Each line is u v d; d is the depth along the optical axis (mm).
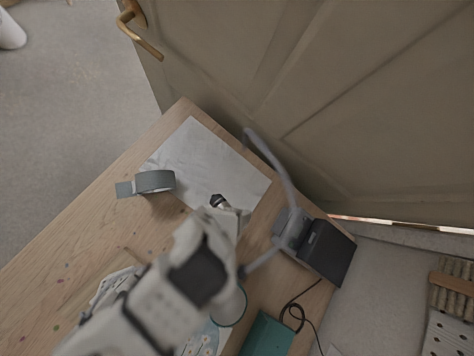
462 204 291
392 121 245
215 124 439
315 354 410
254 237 425
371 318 367
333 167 412
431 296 286
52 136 1056
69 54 1150
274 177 466
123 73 1234
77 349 104
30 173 999
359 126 282
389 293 369
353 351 357
